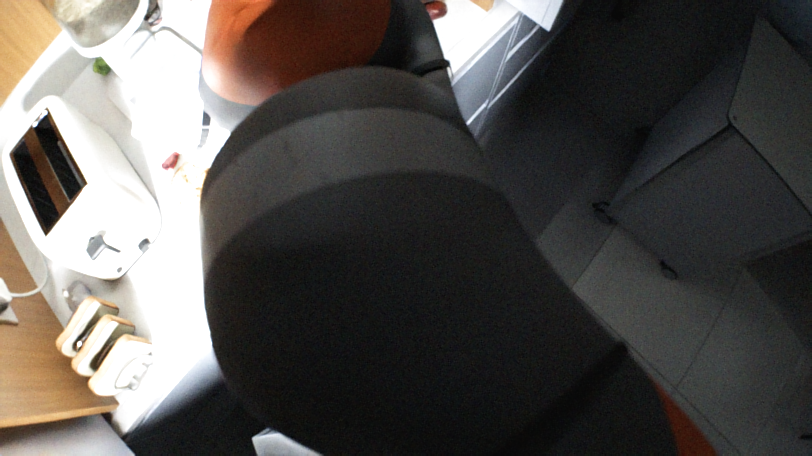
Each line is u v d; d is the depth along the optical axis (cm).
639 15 190.2
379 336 13.8
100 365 63.7
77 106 79.6
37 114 58.6
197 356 75.6
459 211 15.7
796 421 145.7
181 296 71.5
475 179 17.6
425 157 16.9
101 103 79.5
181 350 69.6
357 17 27.9
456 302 13.9
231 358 16.0
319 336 14.2
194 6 84.1
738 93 84.5
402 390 13.4
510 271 14.8
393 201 15.3
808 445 141.8
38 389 48.9
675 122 134.6
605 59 183.6
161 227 73.0
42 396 48.6
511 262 15.1
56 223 54.5
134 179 69.3
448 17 82.8
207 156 55.4
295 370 14.5
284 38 26.5
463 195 16.4
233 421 151.8
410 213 15.1
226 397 118.4
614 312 160.3
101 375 57.5
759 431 146.3
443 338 13.6
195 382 83.9
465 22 82.5
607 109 178.2
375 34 29.7
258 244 15.5
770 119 83.3
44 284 67.6
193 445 128.0
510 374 13.1
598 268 164.0
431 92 20.7
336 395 14.1
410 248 14.6
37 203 56.7
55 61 72.7
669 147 125.7
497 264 14.8
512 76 128.7
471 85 98.2
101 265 63.8
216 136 48.1
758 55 87.5
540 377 13.0
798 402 147.9
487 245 15.2
